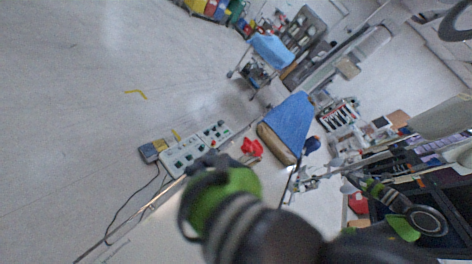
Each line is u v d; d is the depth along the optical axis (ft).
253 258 0.228
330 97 13.578
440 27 3.940
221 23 14.955
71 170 3.294
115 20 6.707
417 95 12.121
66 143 3.491
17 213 2.618
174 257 1.610
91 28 5.708
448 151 1.592
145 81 5.798
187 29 10.323
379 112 13.857
